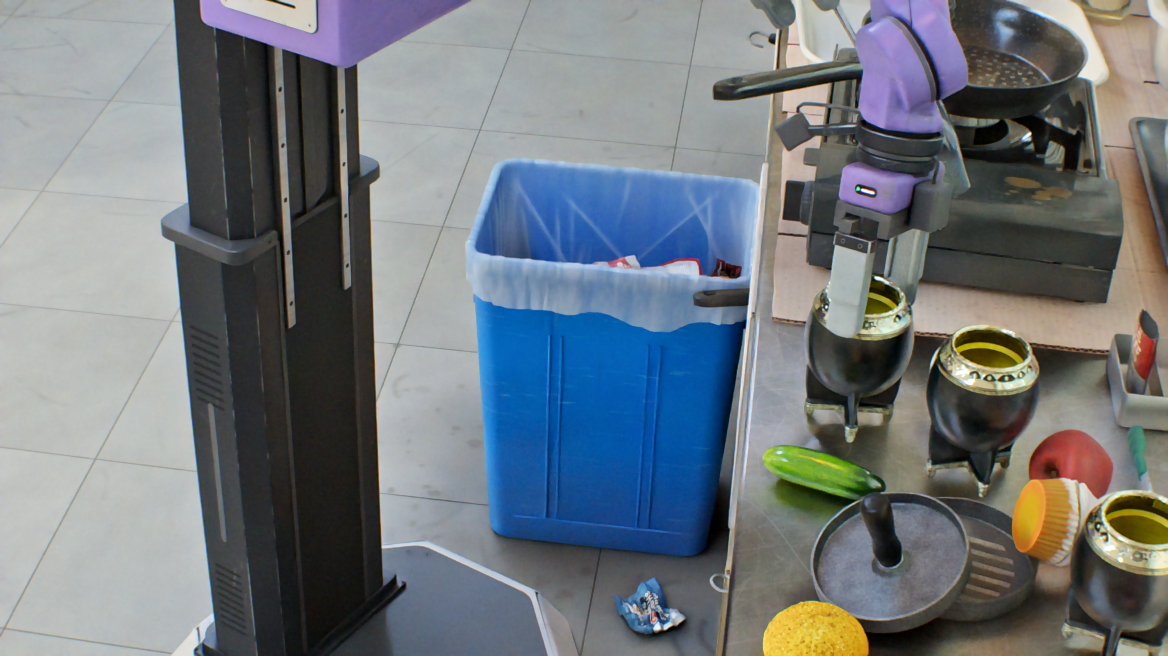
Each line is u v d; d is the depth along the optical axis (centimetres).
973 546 142.2
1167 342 162.2
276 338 186.9
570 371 252.6
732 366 250.2
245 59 168.6
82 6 428.1
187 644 217.8
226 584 204.2
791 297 171.1
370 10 149.7
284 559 201.8
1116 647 130.8
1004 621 135.5
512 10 431.4
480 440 292.4
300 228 184.1
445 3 158.7
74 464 282.8
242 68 169.0
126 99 387.5
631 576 266.6
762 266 176.5
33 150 367.5
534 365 252.8
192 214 179.9
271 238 180.2
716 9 436.4
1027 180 171.8
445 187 359.5
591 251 271.5
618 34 422.1
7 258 332.6
